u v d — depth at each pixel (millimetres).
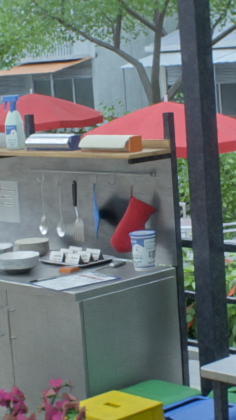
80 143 4902
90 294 4523
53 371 4683
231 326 6421
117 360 4652
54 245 5480
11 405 4957
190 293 5023
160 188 4865
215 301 4700
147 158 4702
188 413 4071
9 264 4900
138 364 4740
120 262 4995
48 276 4847
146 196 4938
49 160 5408
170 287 4849
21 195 5618
